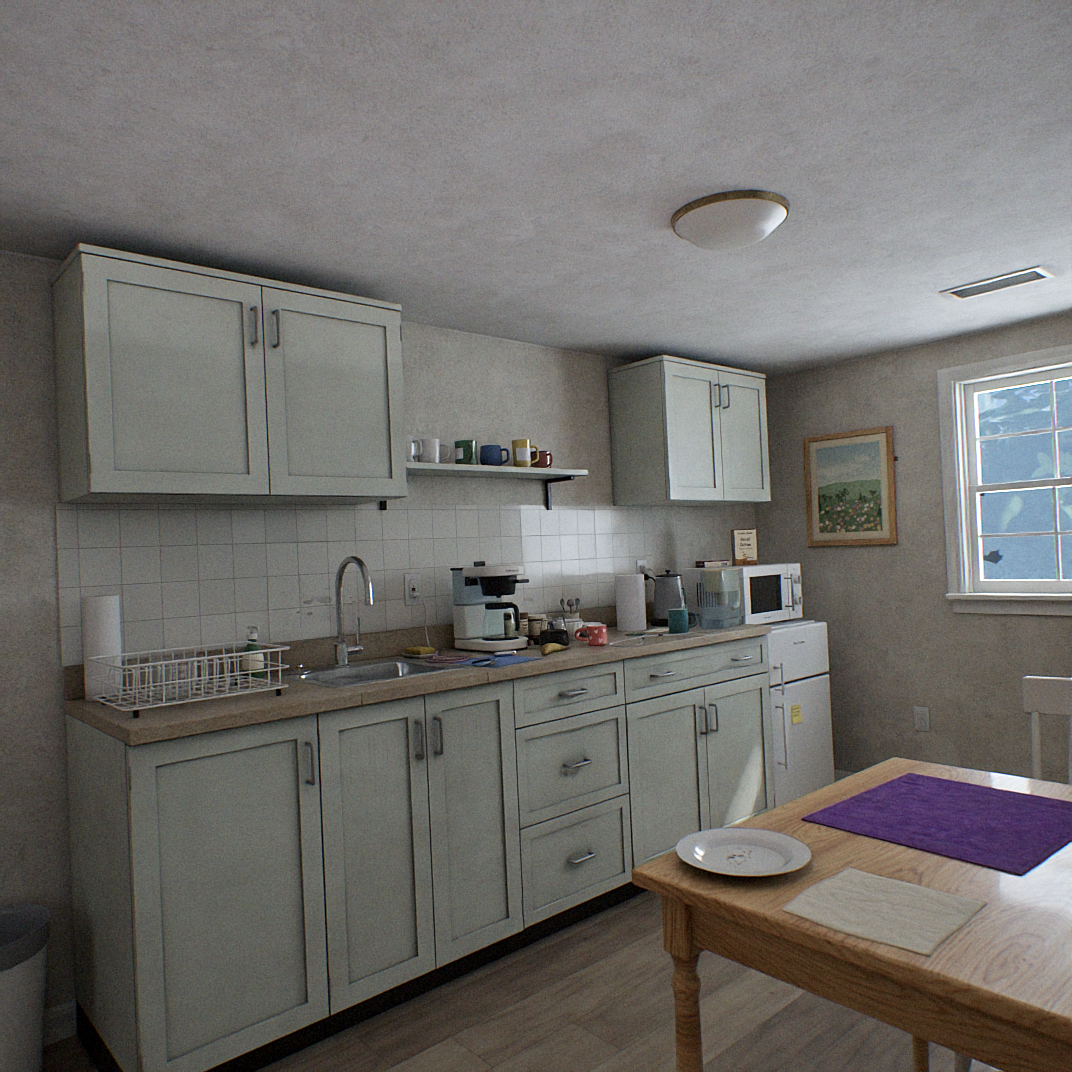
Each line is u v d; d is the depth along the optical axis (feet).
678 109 5.422
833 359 13.201
